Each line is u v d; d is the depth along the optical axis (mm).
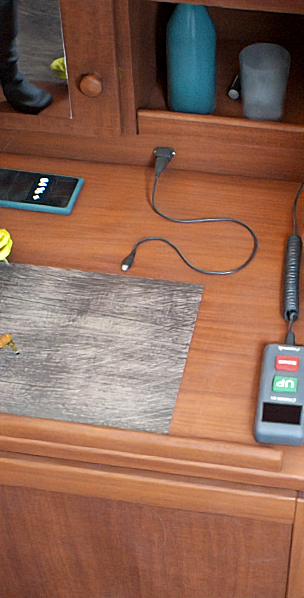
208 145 1453
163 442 1159
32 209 1427
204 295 1334
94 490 1236
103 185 1466
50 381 1242
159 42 1522
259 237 1403
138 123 1443
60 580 1417
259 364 1264
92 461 1197
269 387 1207
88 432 1167
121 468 1213
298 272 1339
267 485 1180
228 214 1431
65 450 1189
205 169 1485
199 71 1417
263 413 1183
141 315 1309
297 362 1226
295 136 1420
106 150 1485
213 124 1426
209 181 1474
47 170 1486
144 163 1493
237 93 1501
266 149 1444
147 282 1346
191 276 1355
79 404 1221
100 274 1354
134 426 1202
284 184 1472
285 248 1390
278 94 1520
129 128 1445
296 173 1467
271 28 1586
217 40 1607
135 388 1236
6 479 1247
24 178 1459
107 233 1404
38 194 1437
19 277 1349
